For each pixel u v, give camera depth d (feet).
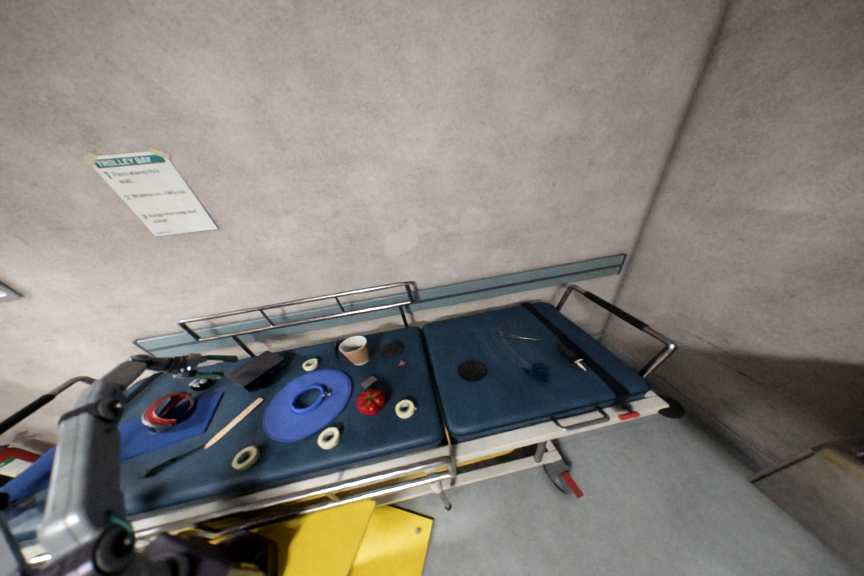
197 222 2.771
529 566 2.755
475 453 2.134
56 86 2.011
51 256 2.716
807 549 2.631
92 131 2.201
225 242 2.960
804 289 2.494
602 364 2.570
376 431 2.192
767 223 2.623
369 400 2.290
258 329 3.380
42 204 2.438
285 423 2.356
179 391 2.954
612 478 3.394
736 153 2.710
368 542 3.069
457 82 2.464
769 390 2.973
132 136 2.267
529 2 2.221
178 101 2.188
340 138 2.561
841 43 1.967
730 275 3.045
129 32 1.918
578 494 2.962
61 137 2.188
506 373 2.613
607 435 3.907
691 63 2.737
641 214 3.826
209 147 2.413
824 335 2.447
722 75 2.657
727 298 3.136
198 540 1.720
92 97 2.082
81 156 2.284
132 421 2.617
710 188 3.010
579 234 3.837
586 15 2.342
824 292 2.377
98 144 2.258
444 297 4.004
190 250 2.941
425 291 3.864
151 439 2.383
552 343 2.943
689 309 3.616
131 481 2.049
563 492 3.203
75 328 3.254
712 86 2.755
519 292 4.342
